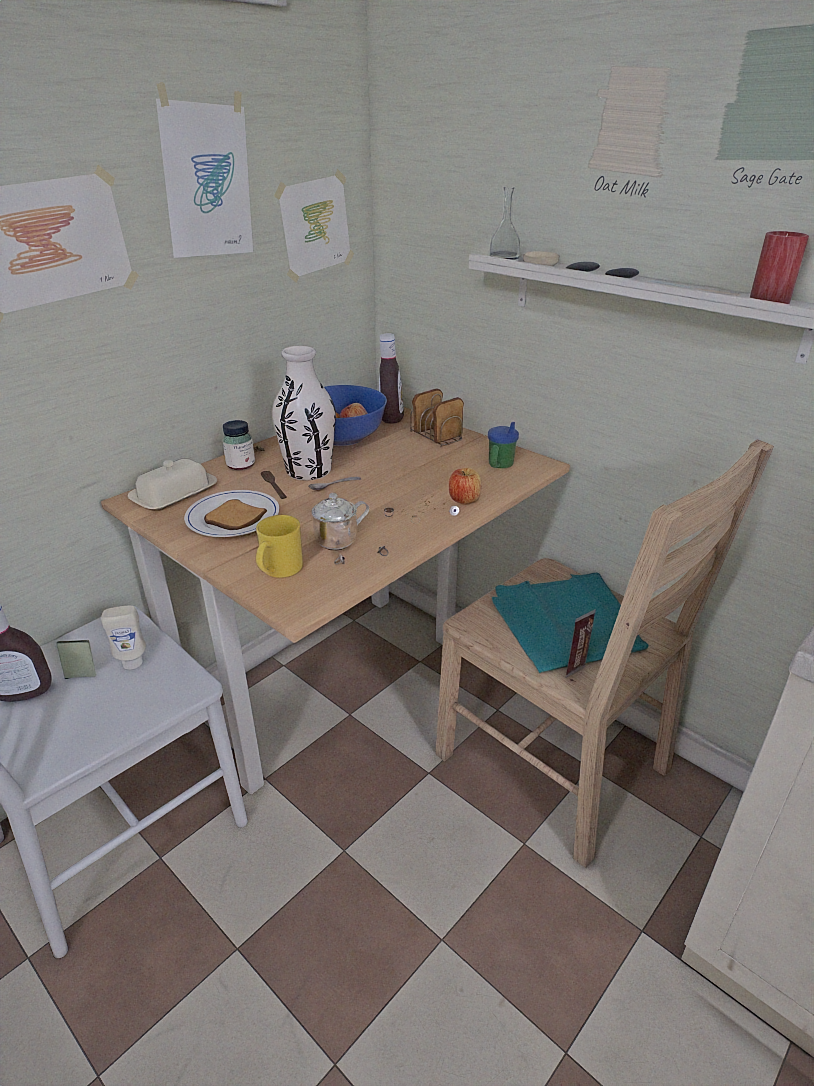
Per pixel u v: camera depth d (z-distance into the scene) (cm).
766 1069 127.5
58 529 155.1
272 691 209.1
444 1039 131.5
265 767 185.2
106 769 134.4
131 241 144.3
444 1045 130.7
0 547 147.0
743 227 129.2
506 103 150.9
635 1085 125.4
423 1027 133.2
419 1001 137.1
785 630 154.9
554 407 173.4
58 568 158.5
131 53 131.7
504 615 165.9
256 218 163.7
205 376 168.8
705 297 127.7
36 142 125.6
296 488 162.6
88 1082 125.7
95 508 159.9
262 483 164.7
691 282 139.4
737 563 156.4
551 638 157.3
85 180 133.7
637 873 159.8
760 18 115.4
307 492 160.9
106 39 127.8
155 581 168.2
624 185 140.8
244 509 150.8
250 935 147.9
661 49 126.9
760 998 123.2
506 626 164.2
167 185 145.5
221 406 175.4
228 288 164.8
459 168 165.1
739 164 125.7
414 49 160.9
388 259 191.4
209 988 139.0
